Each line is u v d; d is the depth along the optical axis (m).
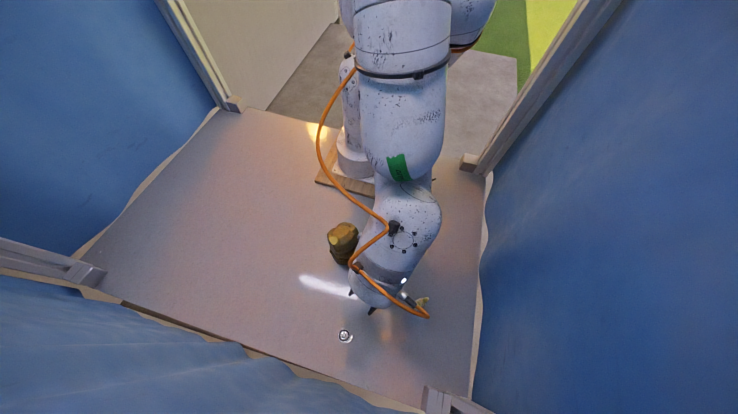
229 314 0.481
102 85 0.488
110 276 0.507
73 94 0.455
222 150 0.683
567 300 0.292
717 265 0.169
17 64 0.386
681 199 0.202
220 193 0.615
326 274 0.527
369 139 0.211
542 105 0.501
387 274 0.267
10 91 0.388
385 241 0.250
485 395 0.391
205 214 0.585
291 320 0.480
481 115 2.109
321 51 2.487
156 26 0.554
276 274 0.523
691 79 0.216
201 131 0.714
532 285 0.367
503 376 0.362
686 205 0.198
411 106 0.187
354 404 0.360
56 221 0.478
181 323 1.243
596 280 0.262
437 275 0.536
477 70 2.434
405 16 0.164
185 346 0.312
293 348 0.458
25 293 0.334
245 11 1.571
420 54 0.175
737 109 0.177
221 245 0.549
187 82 0.660
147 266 0.520
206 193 0.613
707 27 0.221
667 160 0.215
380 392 0.430
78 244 0.528
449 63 0.343
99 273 0.495
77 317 0.328
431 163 0.217
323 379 1.057
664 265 0.202
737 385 0.142
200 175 0.639
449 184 0.657
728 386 0.145
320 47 2.522
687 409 0.160
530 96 0.460
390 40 0.171
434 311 0.499
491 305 0.473
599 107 0.326
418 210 0.236
